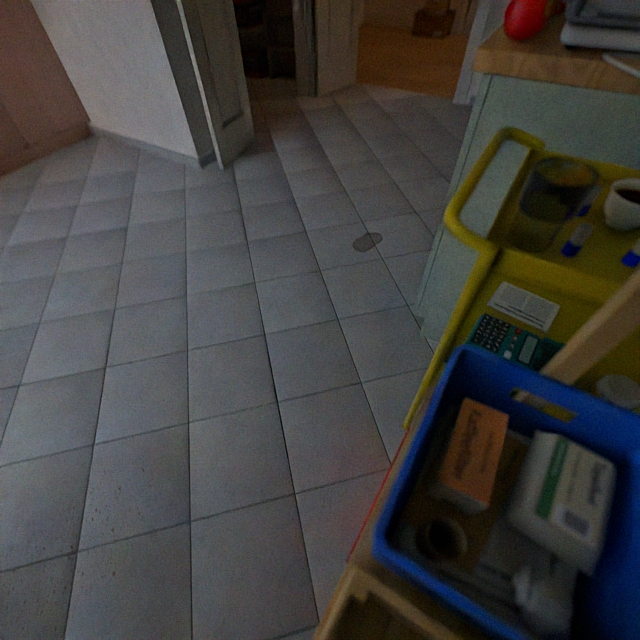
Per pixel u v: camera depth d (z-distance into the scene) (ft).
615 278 1.645
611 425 1.620
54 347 4.488
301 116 8.680
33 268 5.445
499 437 1.643
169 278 5.220
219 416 3.842
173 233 5.895
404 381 4.042
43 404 3.994
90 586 2.936
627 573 1.390
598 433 1.695
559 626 1.347
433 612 1.719
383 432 3.679
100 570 3.003
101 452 3.633
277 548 3.065
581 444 1.807
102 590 2.917
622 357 2.430
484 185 2.759
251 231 5.868
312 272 5.213
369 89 9.658
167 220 6.130
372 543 1.904
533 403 1.889
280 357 4.296
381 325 4.558
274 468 3.483
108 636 2.736
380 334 4.468
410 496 1.946
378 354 4.282
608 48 2.022
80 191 6.806
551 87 2.149
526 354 2.312
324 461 3.513
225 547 3.081
